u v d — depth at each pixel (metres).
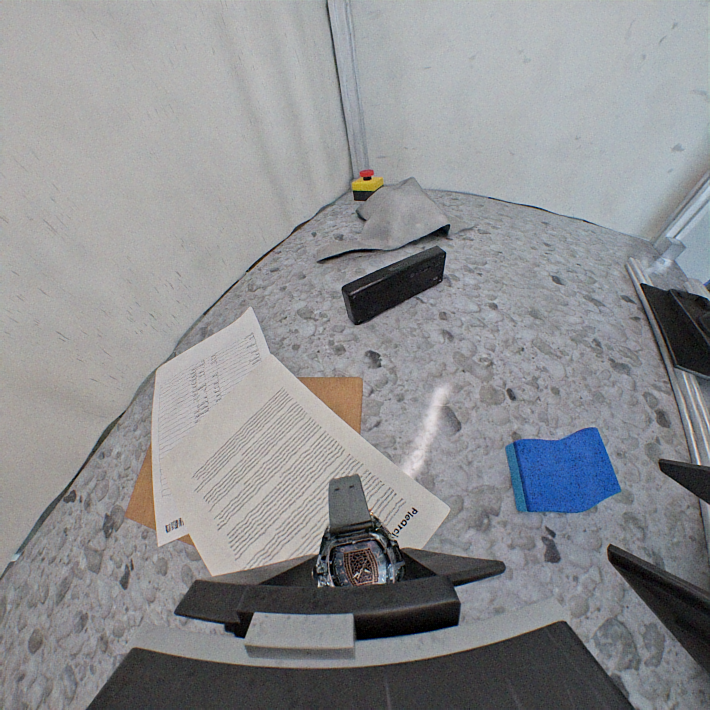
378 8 0.289
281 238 0.494
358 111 0.464
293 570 0.071
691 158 0.238
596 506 0.148
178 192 0.264
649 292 0.249
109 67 0.134
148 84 0.171
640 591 0.072
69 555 0.162
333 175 0.563
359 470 0.206
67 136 0.137
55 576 0.148
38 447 0.183
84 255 0.191
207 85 0.224
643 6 0.149
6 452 0.153
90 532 0.179
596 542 0.132
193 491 0.204
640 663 0.079
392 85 0.410
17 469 0.163
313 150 0.469
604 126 0.284
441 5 0.254
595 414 0.196
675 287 0.278
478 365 0.256
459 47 0.300
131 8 0.123
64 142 0.137
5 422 0.152
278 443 0.230
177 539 0.175
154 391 0.296
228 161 0.312
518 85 0.310
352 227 0.486
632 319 0.256
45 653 0.105
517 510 0.165
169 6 0.144
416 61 0.347
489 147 0.440
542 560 0.136
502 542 0.152
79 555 0.163
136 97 0.167
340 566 0.093
